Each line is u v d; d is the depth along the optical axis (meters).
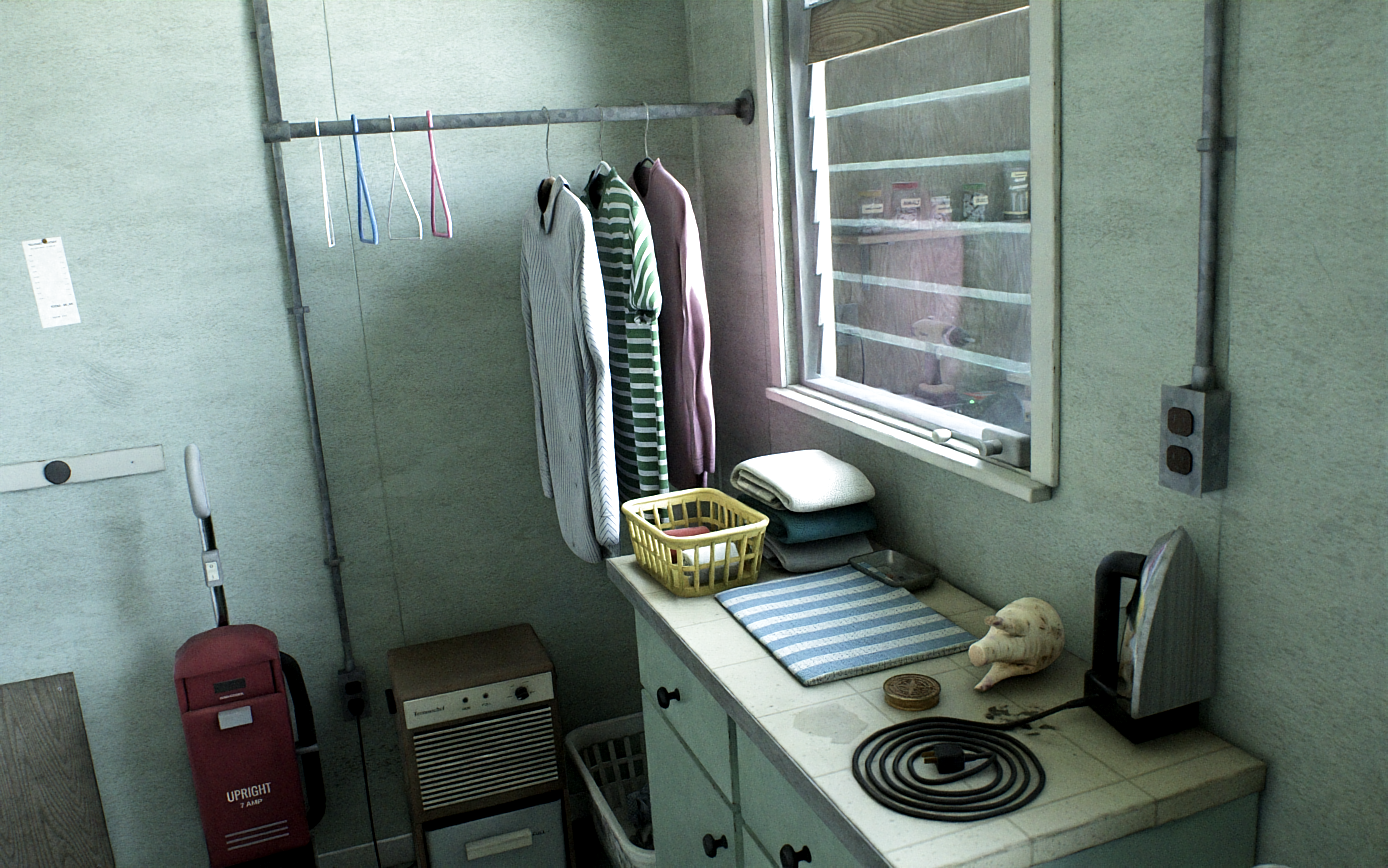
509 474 2.481
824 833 1.223
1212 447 1.137
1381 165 0.939
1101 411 1.332
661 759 1.856
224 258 2.194
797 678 1.401
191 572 2.283
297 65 2.174
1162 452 1.185
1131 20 1.194
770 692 1.376
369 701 2.424
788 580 1.724
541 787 2.316
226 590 2.314
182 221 2.154
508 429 2.461
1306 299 1.032
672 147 2.470
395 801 2.531
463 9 2.262
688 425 2.108
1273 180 1.048
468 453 2.440
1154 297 1.221
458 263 2.356
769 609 1.613
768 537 1.831
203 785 2.130
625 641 2.657
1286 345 1.061
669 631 1.600
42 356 2.112
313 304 2.269
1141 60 1.189
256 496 2.300
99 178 2.090
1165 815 1.093
